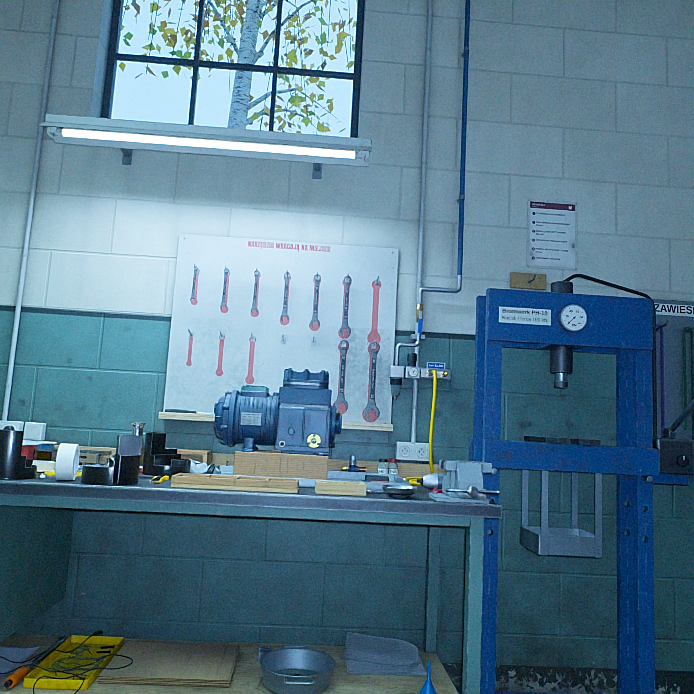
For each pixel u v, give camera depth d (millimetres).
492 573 2222
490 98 2867
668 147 2889
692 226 2846
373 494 1974
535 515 2636
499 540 2614
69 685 1951
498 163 2828
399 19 2890
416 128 2826
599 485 2259
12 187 2681
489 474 2266
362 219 2756
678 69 2943
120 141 2458
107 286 2651
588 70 2914
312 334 2660
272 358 2637
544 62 2906
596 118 2886
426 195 2788
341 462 2589
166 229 2698
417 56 2871
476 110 2855
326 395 2253
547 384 2712
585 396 2715
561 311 2326
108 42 2914
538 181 2829
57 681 1951
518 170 2830
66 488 1810
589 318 2351
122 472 1843
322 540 2571
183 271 2661
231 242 2690
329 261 2705
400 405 2661
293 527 2571
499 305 2336
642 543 2268
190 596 2512
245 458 2141
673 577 2638
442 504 1869
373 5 2891
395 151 2806
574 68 2911
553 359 2397
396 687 2101
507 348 2721
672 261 2819
